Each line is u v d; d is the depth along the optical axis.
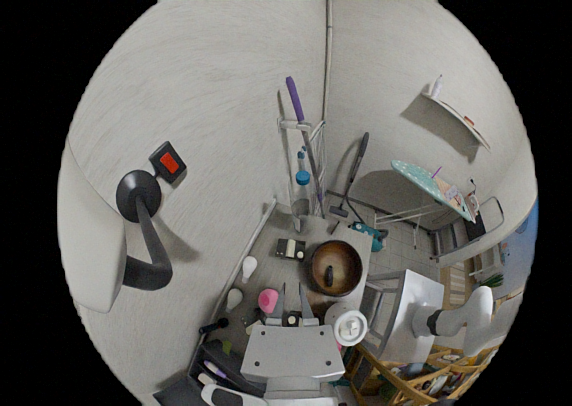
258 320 0.292
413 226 1.345
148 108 0.061
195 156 0.180
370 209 1.565
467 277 0.674
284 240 0.439
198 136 0.169
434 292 0.328
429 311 0.247
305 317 0.152
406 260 1.134
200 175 0.206
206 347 0.196
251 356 0.078
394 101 0.558
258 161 0.384
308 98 0.552
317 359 0.081
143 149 0.082
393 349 0.242
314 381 0.053
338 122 0.925
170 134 0.117
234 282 0.408
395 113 0.623
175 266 0.180
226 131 0.226
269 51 0.192
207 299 0.291
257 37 0.134
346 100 0.740
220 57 0.112
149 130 0.080
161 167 0.112
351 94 0.683
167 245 0.159
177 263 0.185
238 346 0.270
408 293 0.370
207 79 0.123
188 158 0.167
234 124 0.238
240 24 0.077
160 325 0.110
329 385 0.379
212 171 0.233
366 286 1.058
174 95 0.089
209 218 0.262
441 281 0.855
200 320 0.256
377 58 0.376
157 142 0.101
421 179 0.676
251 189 0.400
